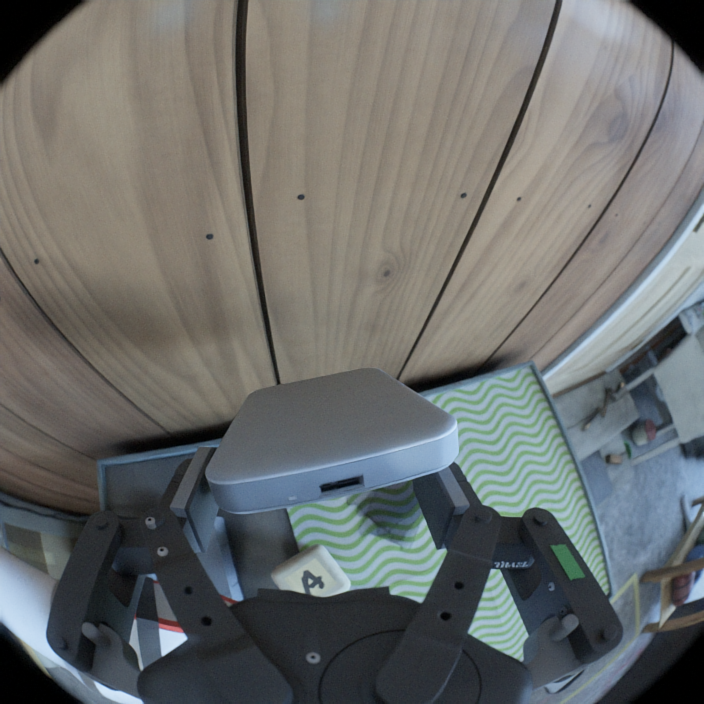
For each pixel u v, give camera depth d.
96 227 0.121
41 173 0.076
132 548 0.064
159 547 0.063
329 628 0.051
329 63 0.096
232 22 0.066
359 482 0.094
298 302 0.235
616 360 1.198
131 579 0.064
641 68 0.076
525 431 0.431
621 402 1.217
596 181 0.191
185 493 0.086
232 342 0.250
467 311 0.325
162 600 0.143
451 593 0.054
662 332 1.214
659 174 0.183
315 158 0.139
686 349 0.906
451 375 0.491
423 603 0.052
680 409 0.963
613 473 1.211
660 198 0.219
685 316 0.902
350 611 0.055
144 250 0.148
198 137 0.108
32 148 0.062
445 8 0.074
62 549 0.639
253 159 0.129
